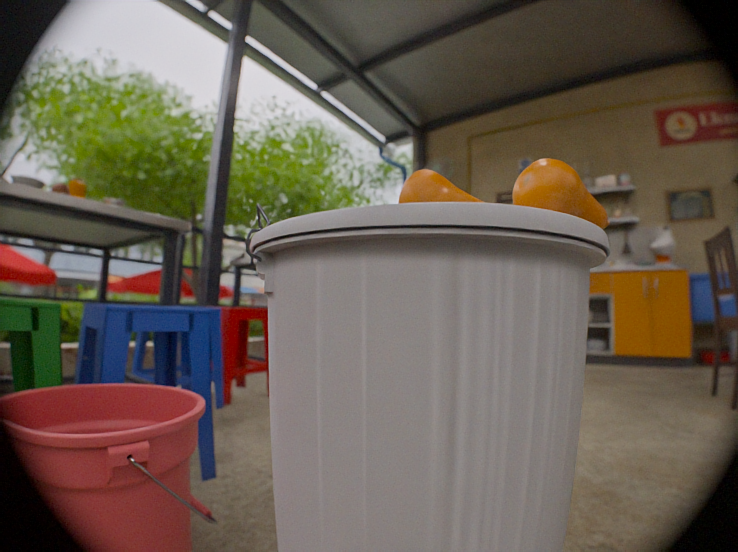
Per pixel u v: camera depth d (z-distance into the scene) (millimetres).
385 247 318
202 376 899
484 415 304
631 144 3560
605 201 3666
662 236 2986
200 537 625
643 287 2894
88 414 585
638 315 2893
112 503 381
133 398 629
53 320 635
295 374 364
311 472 343
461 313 306
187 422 474
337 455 325
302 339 358
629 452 1065
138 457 391
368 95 3912
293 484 363
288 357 375
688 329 2660
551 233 333
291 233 341
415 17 3060
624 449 1095
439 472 299
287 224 348
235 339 1674
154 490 429
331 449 329
